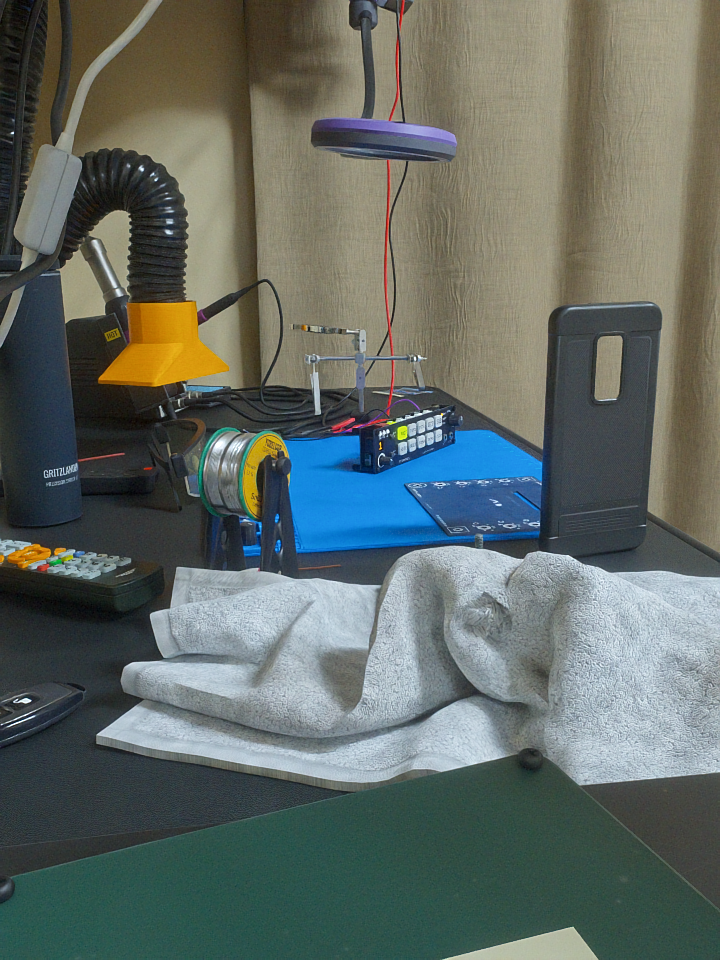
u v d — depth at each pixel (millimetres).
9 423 704
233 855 175
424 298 1466
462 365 1464
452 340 1460
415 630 400
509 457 929
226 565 630
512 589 383
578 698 362
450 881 167
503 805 189
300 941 153
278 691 392
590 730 361
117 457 976
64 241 902
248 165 1406
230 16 1356
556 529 619
